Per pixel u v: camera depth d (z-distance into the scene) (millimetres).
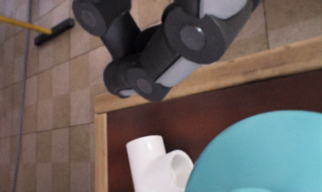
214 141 155
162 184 225
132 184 291
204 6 67
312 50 191
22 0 1812
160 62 90
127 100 306
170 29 78
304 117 127
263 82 211
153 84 102
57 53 1470
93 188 1176
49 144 1438
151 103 287
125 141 303
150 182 232
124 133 305
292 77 198
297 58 196
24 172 1584
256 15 780
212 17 69
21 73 1727
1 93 1899
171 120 265
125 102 307
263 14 768
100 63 1224
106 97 330
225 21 71
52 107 1453
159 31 89
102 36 138
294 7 717
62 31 1426
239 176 135
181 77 94
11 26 1891
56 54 1475
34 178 1505
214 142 155
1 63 1946
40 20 1627
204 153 158
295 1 716
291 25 717
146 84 103
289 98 198
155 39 90
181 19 74
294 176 119
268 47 750
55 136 1408
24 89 1671
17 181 1629
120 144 308
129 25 137
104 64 1205
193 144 247
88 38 1299
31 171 1533
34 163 1520
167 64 89
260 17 772
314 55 190
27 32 1691
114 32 135
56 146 1394
